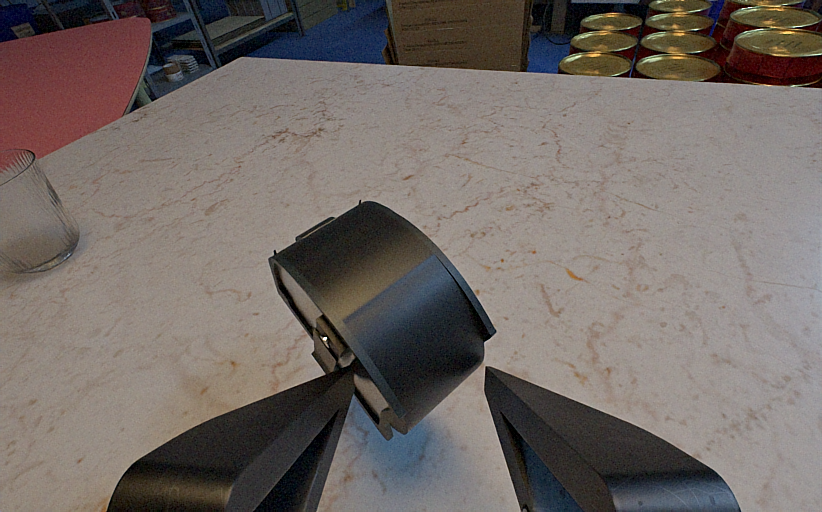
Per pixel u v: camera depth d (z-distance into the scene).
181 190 0.438
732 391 0.217
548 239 0.318
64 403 0.260
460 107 0.508
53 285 0.347
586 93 0.496
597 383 0.229
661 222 0.317
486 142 0.438
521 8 1.581
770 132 0.390
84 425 0.247
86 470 0.226
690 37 1.054
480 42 1.694
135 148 0.531
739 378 0.222
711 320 0.250
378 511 0.195
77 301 0.328
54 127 0.698
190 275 0.336
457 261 0.312
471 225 0.341
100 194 0.452
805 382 0.216
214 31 3.161
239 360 0.268
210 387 0.256
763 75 0.806
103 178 0.479
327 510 0.198
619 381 0.228
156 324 0.300
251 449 0.075
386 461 0.212
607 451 0.074
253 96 0.619
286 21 3.521
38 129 0.700
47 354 0.291
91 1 4.073
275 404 0.098
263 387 0.252
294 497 0.100
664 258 0.290
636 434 0.081
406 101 0.540
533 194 0.362
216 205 0.409
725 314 0.252
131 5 2.443
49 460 0.233
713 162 0.366
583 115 0.457
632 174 0.367
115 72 0.903
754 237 0.295
